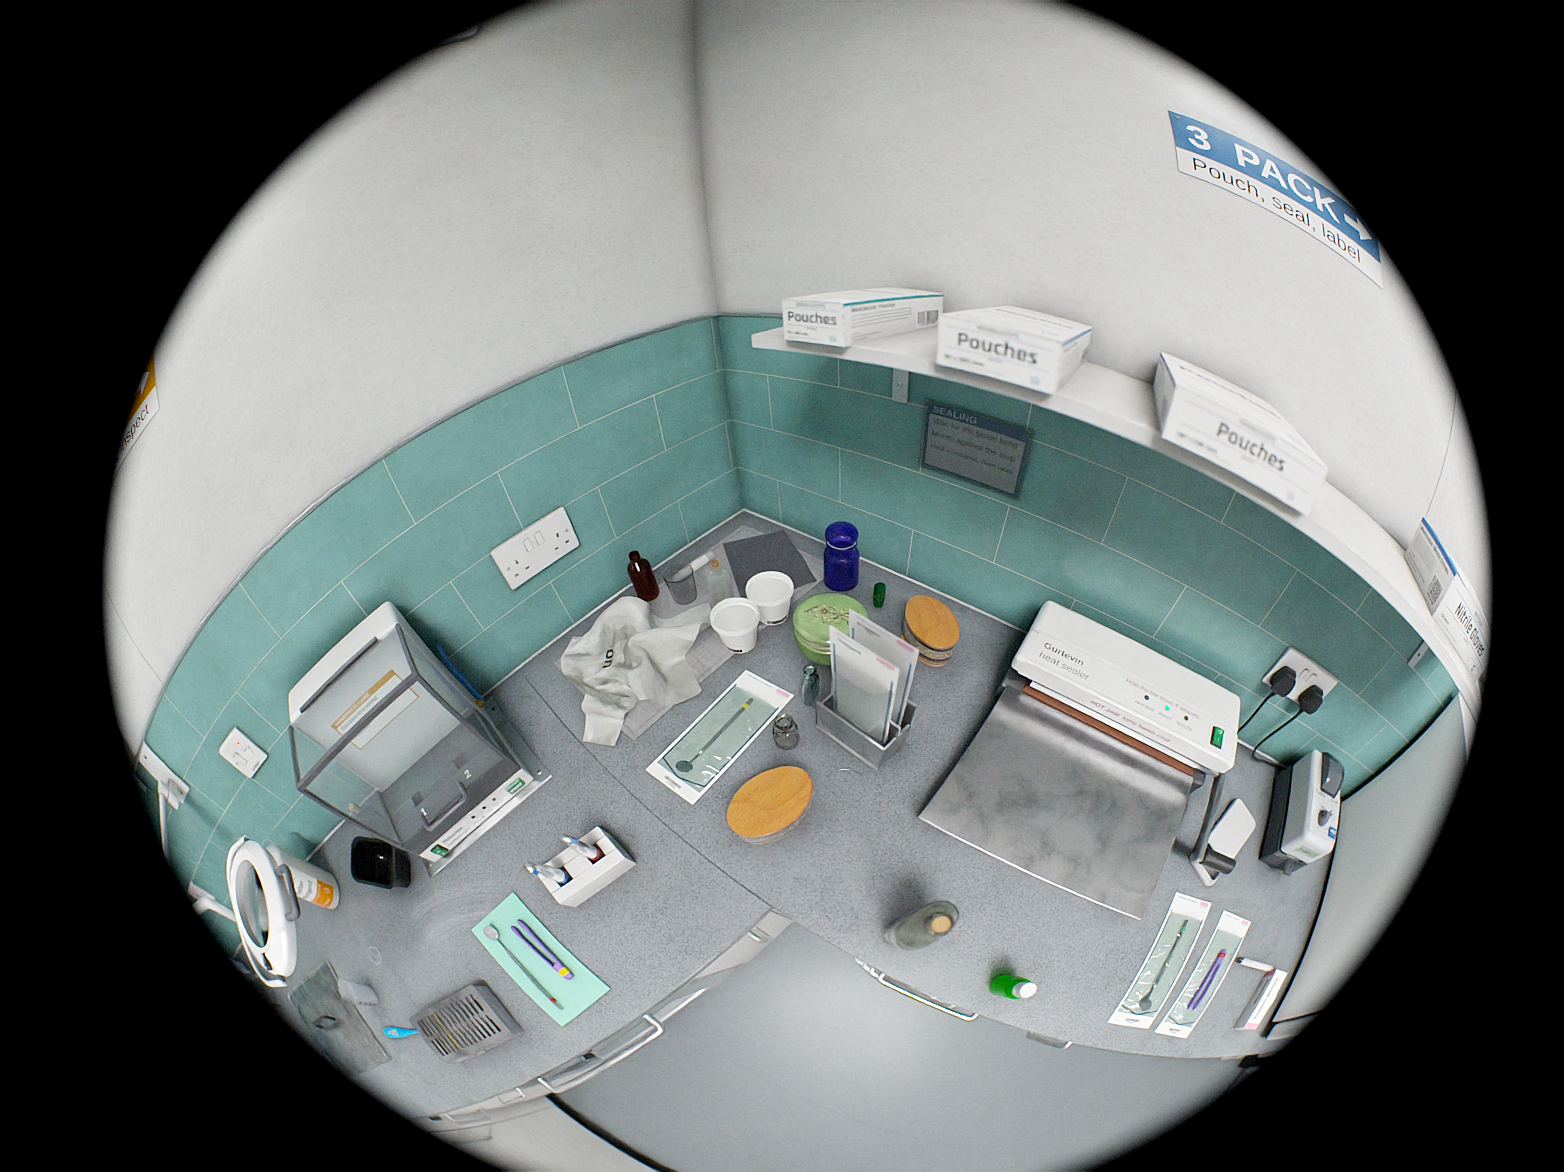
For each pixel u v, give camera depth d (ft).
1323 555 0.959
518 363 1.685
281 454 0.879
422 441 1.471
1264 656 1.402
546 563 2.321
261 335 0.498
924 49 0.548
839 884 1.570
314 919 0.839
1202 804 1.498
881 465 2.442
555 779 1.933
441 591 1.863
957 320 1.025
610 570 2.759
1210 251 0.691
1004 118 0.754
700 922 1.446
